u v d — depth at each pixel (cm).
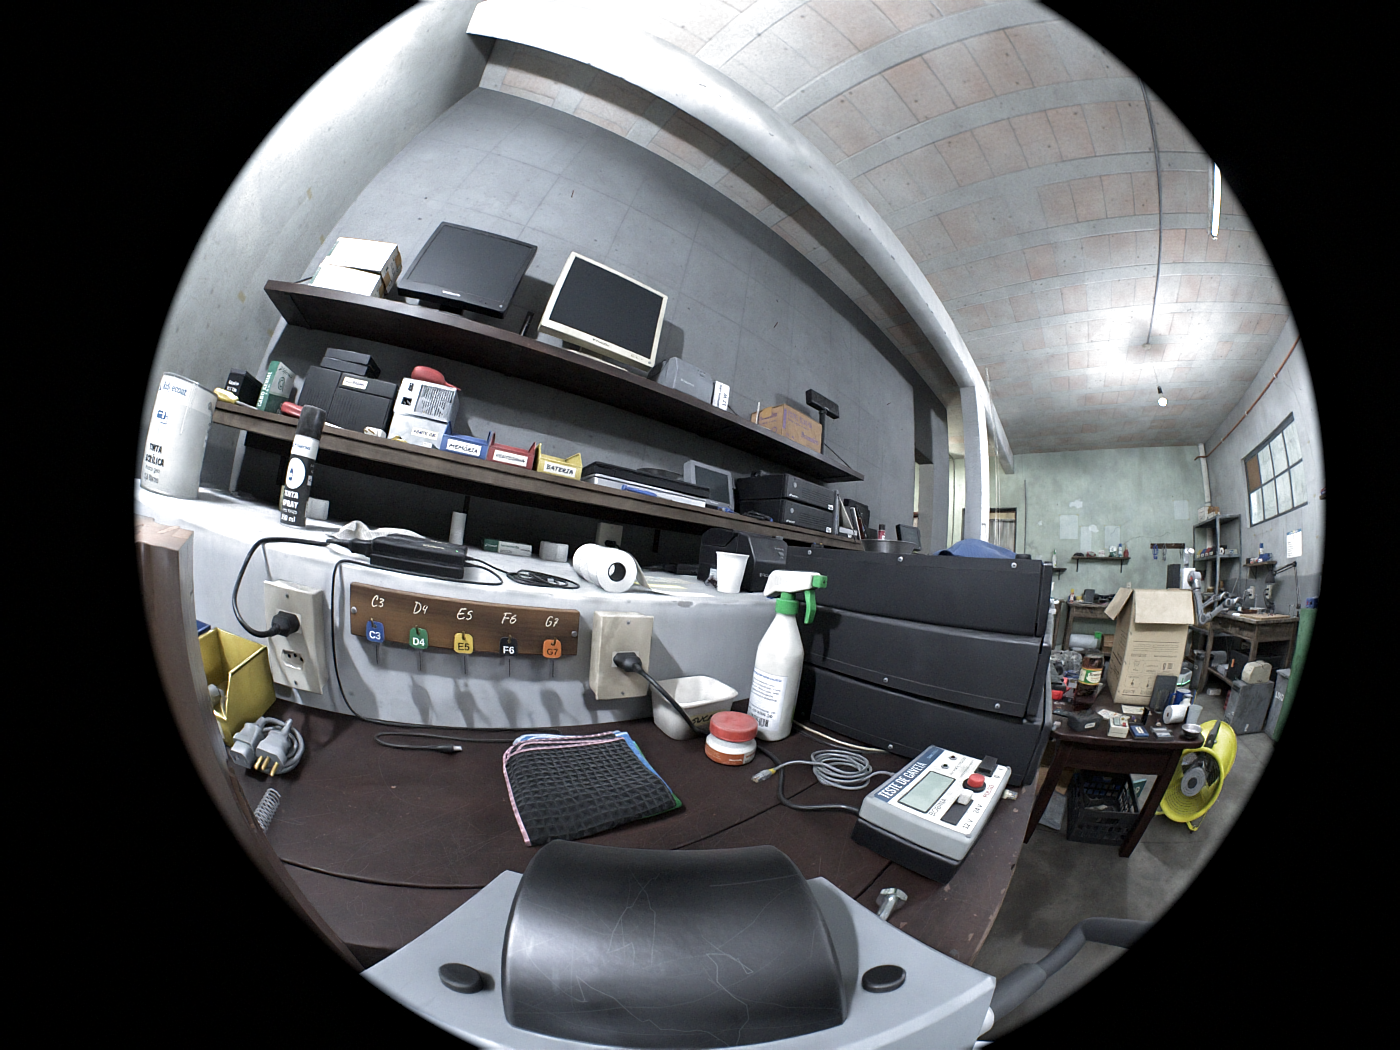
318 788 8.8
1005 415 319.6
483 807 19.2
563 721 40.0
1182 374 117.7
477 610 33.4
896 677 41.0
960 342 215.6
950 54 34.1
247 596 12.9
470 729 30.3
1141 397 179.0
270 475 38.6
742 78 70.3
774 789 32.2
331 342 48.6
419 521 71.7
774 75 67.3
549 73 56.2
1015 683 28.8
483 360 77.5
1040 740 25.0
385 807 12.6
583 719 41.9
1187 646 160.4
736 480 143.2
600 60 46.5
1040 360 209.0
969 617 36.8
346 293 38.6
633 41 42.7
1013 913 32.6
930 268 164.6
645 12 34.4
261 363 31.3
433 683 29.5
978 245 132.6
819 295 188.5
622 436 112.1
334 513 54.2
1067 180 63.0
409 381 58.0
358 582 24.6
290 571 18.2
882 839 20.2
